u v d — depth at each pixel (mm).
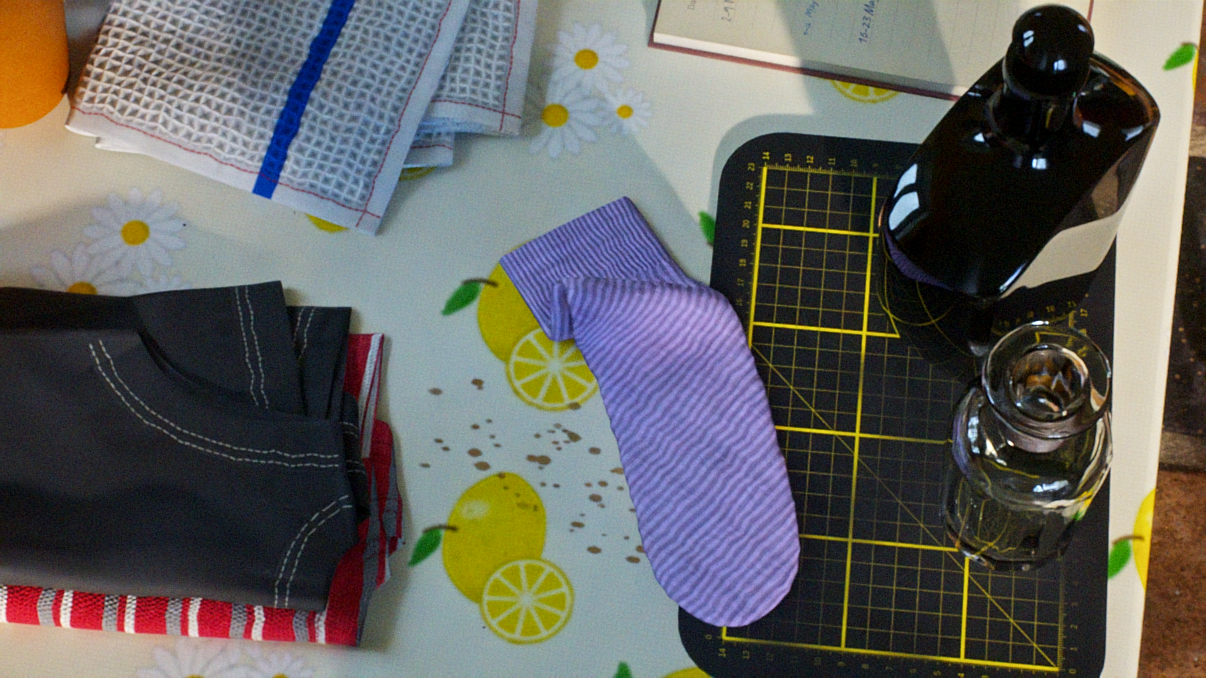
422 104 1378
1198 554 2116
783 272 1354
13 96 1364
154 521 1280
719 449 1310
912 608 1280
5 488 1289
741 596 1278
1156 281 1355
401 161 1371
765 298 1348
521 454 1316
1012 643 1272
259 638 1269
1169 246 1364
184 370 1319
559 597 1286
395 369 1335
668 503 1299
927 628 1276
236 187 1372
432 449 1318
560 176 1381
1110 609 1283
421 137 1383
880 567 1288
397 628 1279
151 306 1334
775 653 1270
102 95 1378
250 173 1372
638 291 1315
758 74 1406
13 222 1370
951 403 1324
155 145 1371
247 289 1345
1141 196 1375
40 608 1269
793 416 1321
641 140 1389
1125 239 1365
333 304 1350
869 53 1399
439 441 1319
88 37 1415
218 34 1389
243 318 1337
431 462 1315
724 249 1359
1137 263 1359
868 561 1290
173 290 1339
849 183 1375
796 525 1295
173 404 1308
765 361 1333
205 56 1383
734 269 1355
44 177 1381
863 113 1396
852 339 1338
